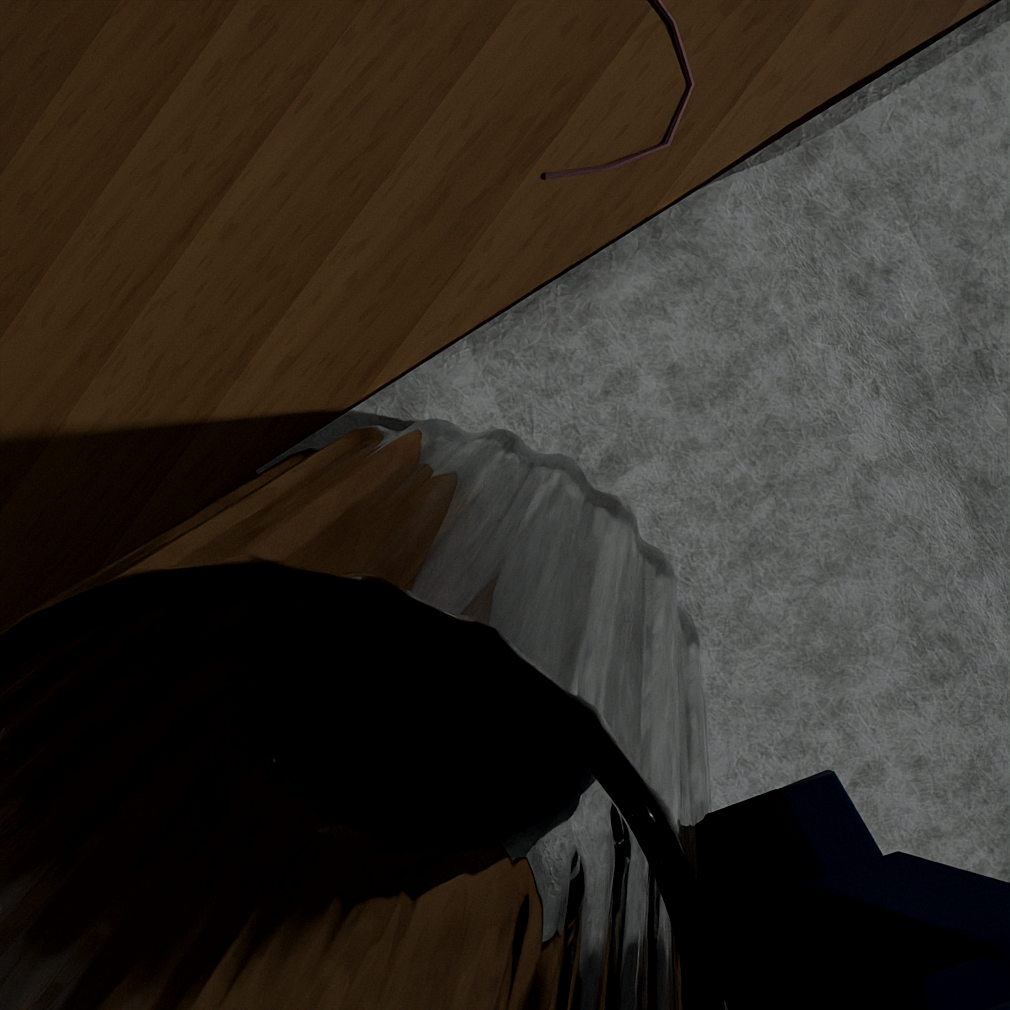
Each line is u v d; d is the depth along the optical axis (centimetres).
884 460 21.8
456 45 21.4
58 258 21.8
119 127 21.6
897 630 22.1
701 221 21.5
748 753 22.3
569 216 21.6
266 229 21.7
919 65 21.1
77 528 22.2
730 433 21.8
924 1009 11.2
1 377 22.0
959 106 21.1
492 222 21.7
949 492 21.8
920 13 21.3
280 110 21.5
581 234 21.7
